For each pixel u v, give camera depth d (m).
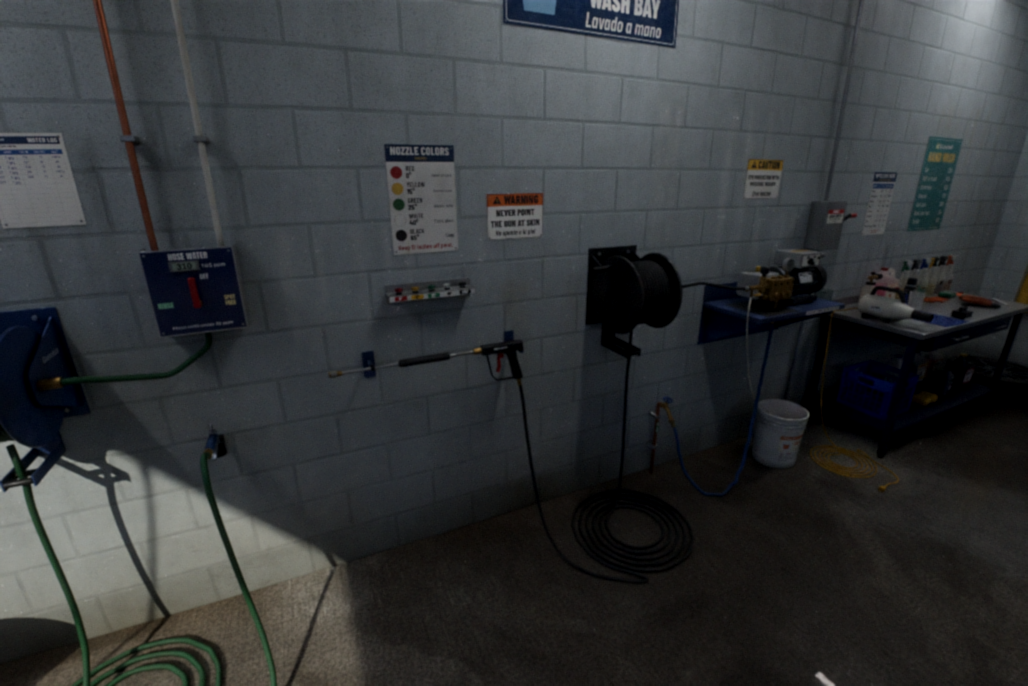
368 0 1.611
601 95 2.086
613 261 2.173
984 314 3.095
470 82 1.836
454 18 1.743
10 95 1.304
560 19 1.907
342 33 1.608
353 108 1.692
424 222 1.922
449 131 1.858
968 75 3.217
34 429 1.335
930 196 3.442
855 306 3.311
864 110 2.853
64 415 1.585
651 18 2.074
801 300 2.649
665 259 2.169
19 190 1.372
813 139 2.735
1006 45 3.317
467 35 1.779
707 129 2.387
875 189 3.127
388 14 1.649
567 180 2.140
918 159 3.244
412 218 1.896
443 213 1.944
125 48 1.382
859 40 2.661
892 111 2.971
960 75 3.176
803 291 2.700
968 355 3.565
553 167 2.092
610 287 2.148
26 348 1.355
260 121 1.585
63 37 1.316
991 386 3.570
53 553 1.522
